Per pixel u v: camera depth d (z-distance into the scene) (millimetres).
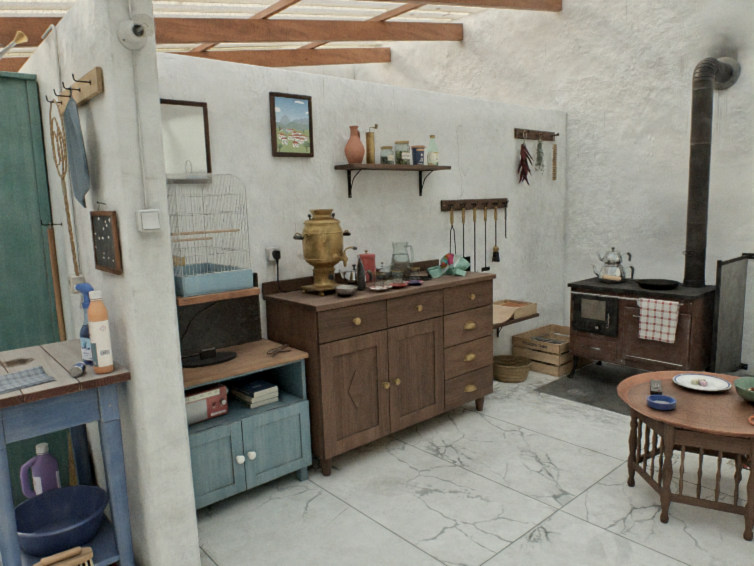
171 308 1728
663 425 2142
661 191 3986
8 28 2849
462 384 3159
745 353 3698
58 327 2358
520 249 4212
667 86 3867
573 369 3912
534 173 4244
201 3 3445
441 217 3601
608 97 4195
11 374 1589
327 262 2672
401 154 3166
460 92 5250
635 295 3498
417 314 2865
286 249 2857
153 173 1654
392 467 2699
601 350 3708
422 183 3460
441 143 3538
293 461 2508
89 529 1794
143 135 1624
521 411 3349
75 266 1933
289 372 2600
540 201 4330
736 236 3657
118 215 1627
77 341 2073
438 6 4547
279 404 2479
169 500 1778
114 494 1713
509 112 3975
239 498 2452
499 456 2776
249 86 2639
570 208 4546
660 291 3405
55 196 2225
